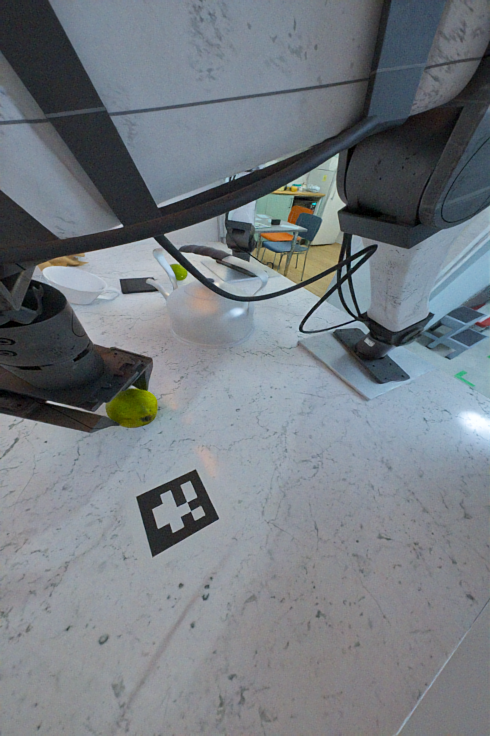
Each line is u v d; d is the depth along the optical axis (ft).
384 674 0.545
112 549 0.667
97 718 0.471
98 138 0.196
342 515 0.787
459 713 0.474
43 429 0.918
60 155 0.204
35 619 0.559
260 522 0.750
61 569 0.627
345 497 0.831
